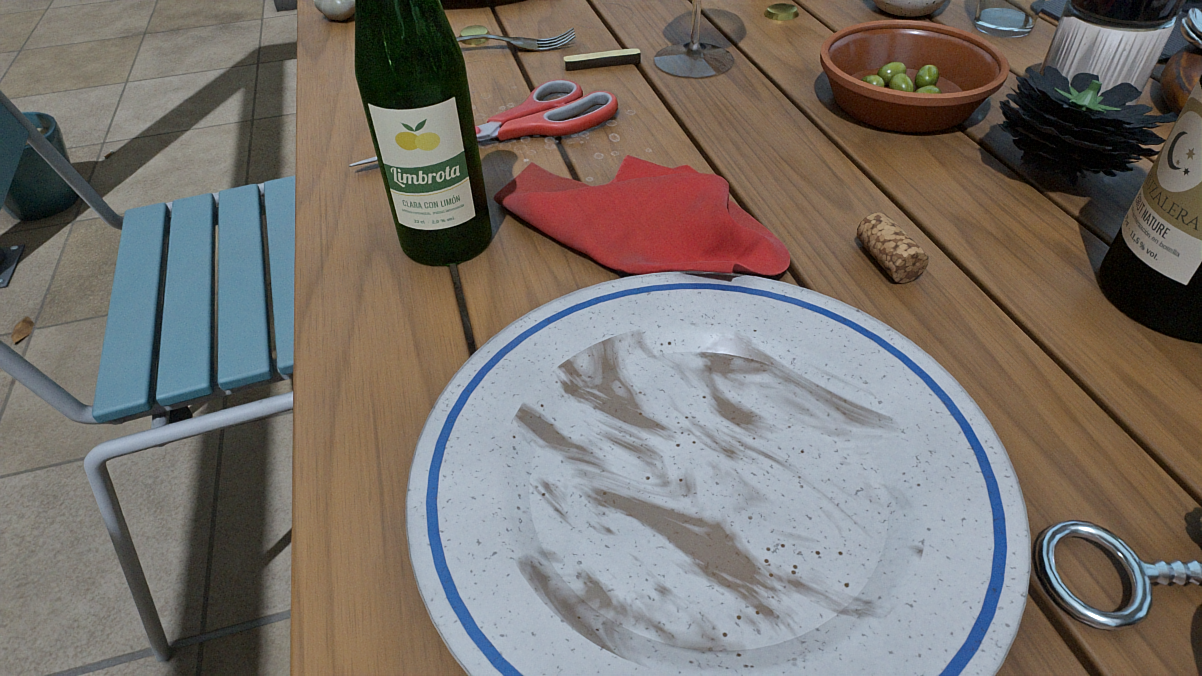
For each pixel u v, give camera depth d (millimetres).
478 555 317
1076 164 498
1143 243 409
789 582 314
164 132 2173
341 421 391
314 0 767
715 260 469
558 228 480
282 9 2817
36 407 1419
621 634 297
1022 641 299
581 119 587
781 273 467
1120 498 345
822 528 332
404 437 382
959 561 309
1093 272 459
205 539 1204
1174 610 306
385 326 442
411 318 447
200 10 2850
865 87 559
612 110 603
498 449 358
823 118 605
